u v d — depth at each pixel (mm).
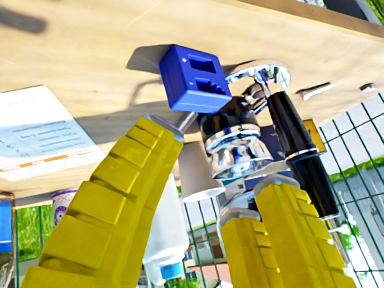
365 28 292
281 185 118
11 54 193
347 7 423
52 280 51
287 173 541
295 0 247
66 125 299
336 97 425
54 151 352
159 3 184
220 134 322
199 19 206
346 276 95
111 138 361
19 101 241
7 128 276
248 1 209
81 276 54
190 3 190
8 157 336
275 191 114
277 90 270
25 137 302
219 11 204
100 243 60
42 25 178
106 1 173
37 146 328
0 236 412
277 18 226
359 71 359
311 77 341
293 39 259
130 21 192
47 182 458
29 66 208
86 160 407
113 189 73
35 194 503
